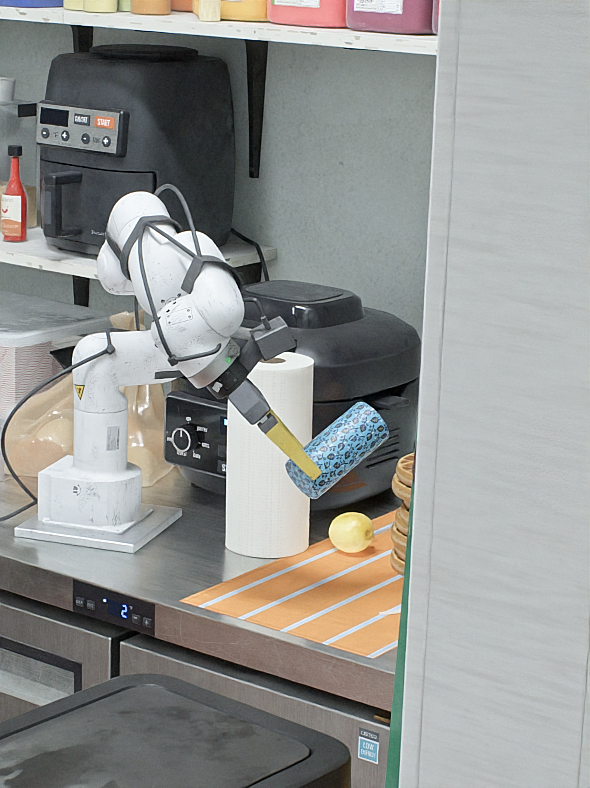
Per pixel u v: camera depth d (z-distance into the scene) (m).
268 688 2.510
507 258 1.198
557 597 1.221
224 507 3.005
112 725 2.008
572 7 1.140
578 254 1.168
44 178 3.163
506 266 1.199
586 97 1.146
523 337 1.201
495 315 1.210
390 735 2.348
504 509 1.232
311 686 2.458
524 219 1.185
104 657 2.673
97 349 2.792
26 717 2.020
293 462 2.522
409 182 3.233
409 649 1.297
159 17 3.037
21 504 2.983
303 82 3.323
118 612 2.636
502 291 1.204
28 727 2.000
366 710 2.452
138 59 3.209
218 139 3.264
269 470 2.745
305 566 2.747
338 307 2.975
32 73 3.690
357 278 3.331
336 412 2.903
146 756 1.938
